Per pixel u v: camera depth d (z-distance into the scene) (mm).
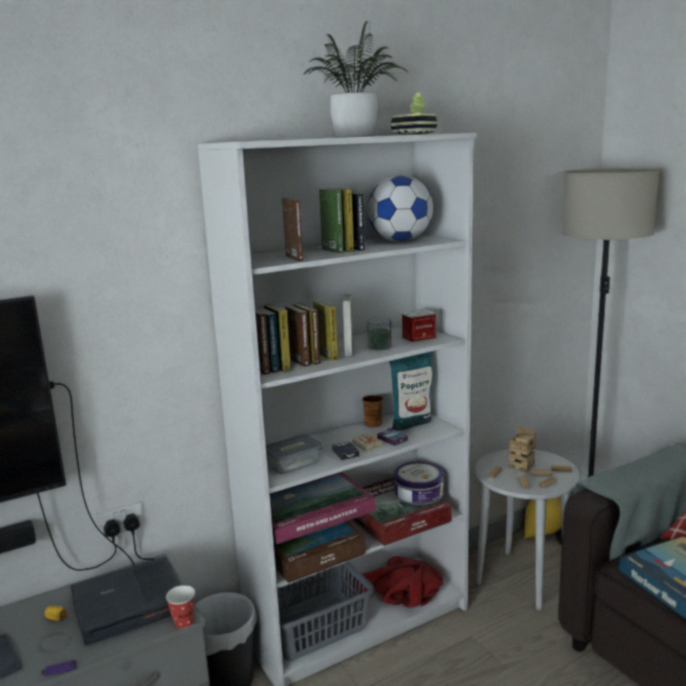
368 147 2328
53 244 1930
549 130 2768
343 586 2709
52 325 1977
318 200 2277
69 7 1820
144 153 1998
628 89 2786
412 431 2462
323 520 2221
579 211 2610
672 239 2734
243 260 1890
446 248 2362
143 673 1918
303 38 2163
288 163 2194
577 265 3027
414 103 2246
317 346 2142
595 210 2562
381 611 2557
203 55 2021
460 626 2587
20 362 1856
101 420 2110
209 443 2314
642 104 2744
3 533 1976
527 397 3054
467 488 2514
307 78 2199
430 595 2568
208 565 2418
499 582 2832
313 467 2220
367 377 2541
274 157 2166
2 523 2030
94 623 1884
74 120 1886
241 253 1893
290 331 2179
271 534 2122
